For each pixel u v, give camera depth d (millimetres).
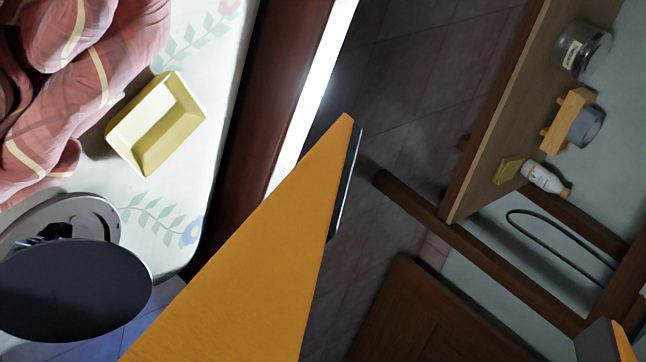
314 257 96
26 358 1778
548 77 2223
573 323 2146
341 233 2521
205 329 75
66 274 739
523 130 2319
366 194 2489
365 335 3081
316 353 2932
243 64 876
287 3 864
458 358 2846
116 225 825
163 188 879
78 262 733
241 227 90
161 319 72
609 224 2561
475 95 2636
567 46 2101
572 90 2333
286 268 90
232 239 88
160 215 903
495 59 2588
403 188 2418
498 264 2256
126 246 892
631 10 2339
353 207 2477
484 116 2165
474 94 2626
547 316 2191
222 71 840
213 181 953
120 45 590
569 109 2348
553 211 2587
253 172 972
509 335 2927
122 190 835
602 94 2462
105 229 816
